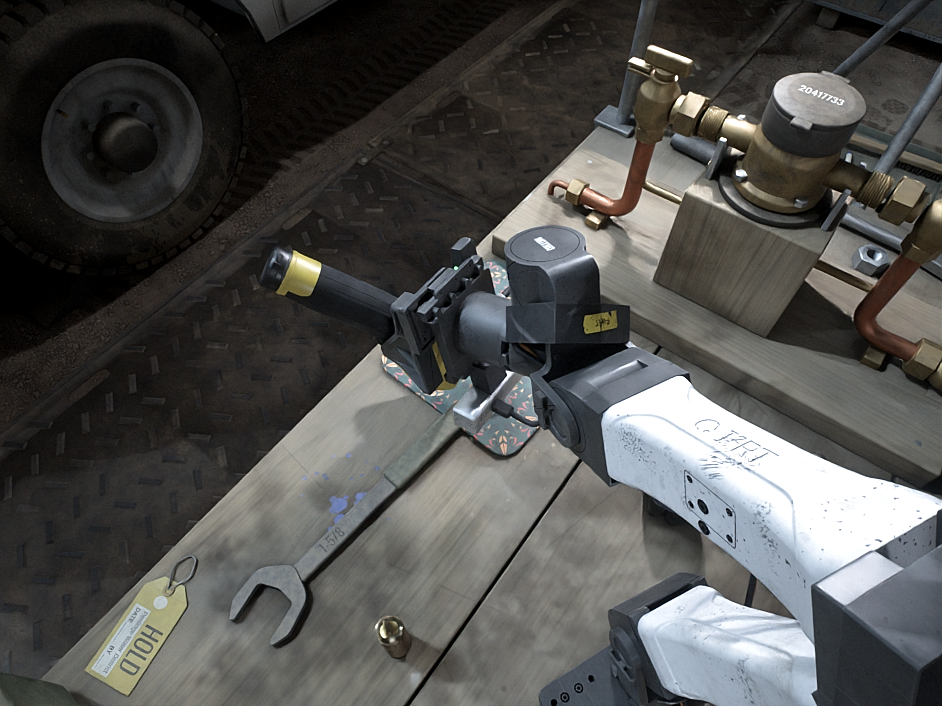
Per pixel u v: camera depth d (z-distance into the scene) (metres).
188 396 1.725
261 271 1.978
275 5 1.826
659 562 0.631
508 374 0.584
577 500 0.667
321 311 0.561
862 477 0.265
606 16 2.816
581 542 0.642
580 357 0.446
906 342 0.691
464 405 0.563
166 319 1.874
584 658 0.582
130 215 1.826
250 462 1.615
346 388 0.746
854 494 0.257
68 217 1.661
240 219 2.115
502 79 2.550
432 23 2.801
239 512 0.661
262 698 0.564
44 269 1.994
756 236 0.647
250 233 2.067
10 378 1.765
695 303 0.767
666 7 2.862
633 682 0.473
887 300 0.662
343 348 1.810
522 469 0.687
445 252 2.020
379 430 0.714
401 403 0.734
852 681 0.217
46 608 1.416
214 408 1.704
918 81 2.546
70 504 1.553
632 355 0.425
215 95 1.832
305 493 0.673
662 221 0.846
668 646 0.422
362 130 2.376
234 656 0.584
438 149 2.306
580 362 0.449
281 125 2.397
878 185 0.585
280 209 2.130
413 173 2.240
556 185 0.855
